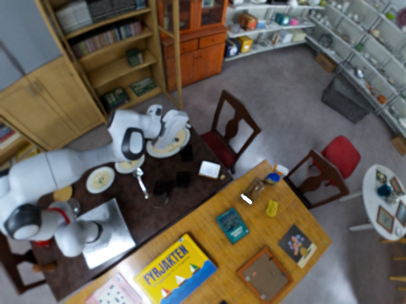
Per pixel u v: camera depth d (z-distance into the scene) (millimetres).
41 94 1091
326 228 2048
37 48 818
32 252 779
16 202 294
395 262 2087
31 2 565
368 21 2335
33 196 326
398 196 1576
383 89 2872
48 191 355
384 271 2001
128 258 899
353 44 2741
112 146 564
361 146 2707
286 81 2847
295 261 1088
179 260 922
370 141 2822
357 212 2228
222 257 1016
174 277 884
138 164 1092
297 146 2380
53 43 885
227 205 1133
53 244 813
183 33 1666
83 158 478
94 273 828
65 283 759
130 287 839
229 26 2026
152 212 1030
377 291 1879
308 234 1173
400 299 1894
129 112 534
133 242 936
